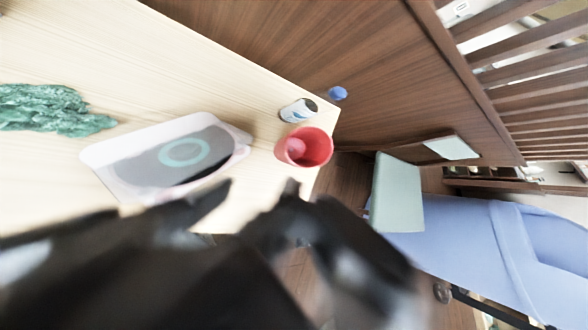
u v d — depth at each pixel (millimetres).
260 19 330
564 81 390
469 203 826
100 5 253
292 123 399
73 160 185
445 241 726
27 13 205
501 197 2043
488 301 1500
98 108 212
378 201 630
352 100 564
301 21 321
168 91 266
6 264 241
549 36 291
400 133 774
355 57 385
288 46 384
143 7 290
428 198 956
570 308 480
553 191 1593
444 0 263
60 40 213
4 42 186
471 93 430
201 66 314
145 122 235
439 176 2179
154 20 293
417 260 784
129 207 197
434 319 1103
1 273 237
